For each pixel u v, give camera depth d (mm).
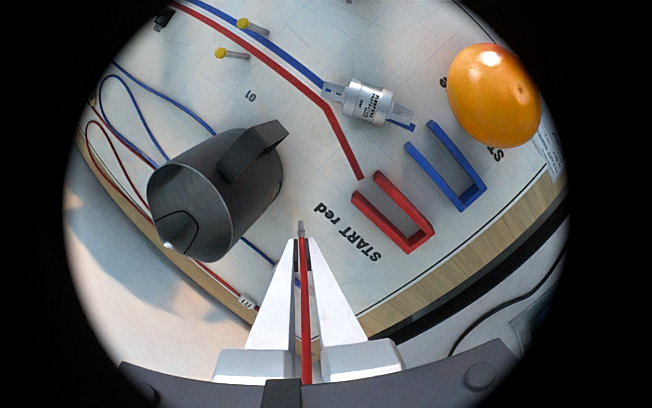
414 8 140
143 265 303
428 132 186
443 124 180
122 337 213
